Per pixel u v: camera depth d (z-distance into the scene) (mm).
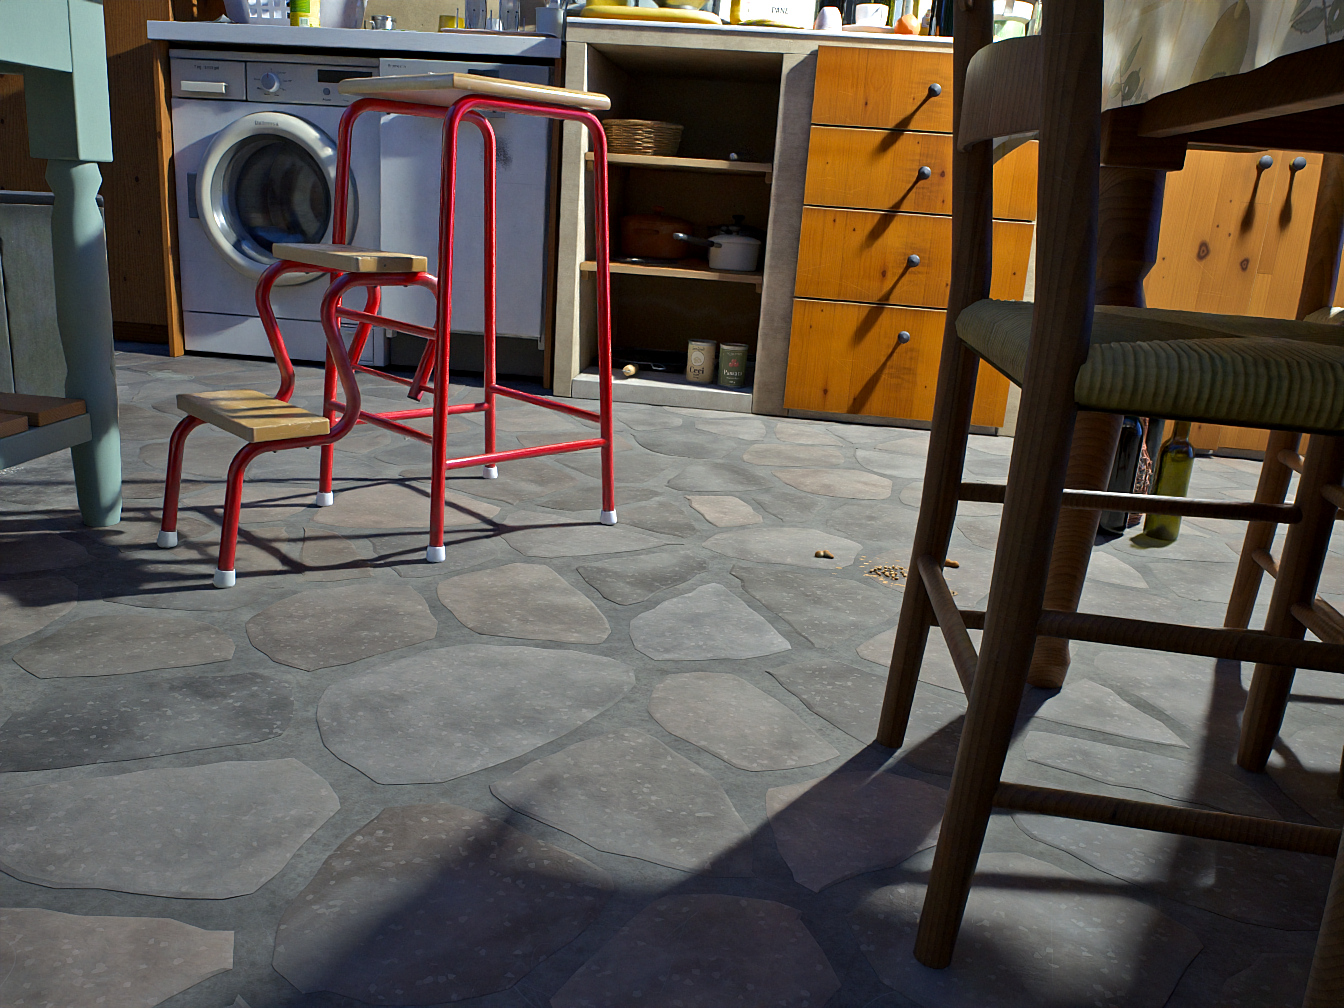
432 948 754
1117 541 1848
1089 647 1379
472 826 902
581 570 1529
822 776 1023
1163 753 1111
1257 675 1061
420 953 748
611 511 1743
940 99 2460
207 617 1286
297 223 3292
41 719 1021
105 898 781
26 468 1840
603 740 1059
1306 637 1458
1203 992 761
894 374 2647
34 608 1272
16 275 2079
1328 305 1237
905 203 2533
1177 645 676
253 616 1297
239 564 1462
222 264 2945
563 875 846
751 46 2498
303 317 2958
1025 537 669
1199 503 1007
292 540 1576
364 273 1407
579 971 743
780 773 1023
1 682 1091
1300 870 914
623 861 871
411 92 1473
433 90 1418
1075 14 584
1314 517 998
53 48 1331
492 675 1183
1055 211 616
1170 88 705
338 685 1135
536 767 1001
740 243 2776
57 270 1456
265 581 1412
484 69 2656
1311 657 662
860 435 2571
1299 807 1020
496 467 1973
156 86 2791
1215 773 1072
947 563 1654
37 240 2079
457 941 763
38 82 1381
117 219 3060
